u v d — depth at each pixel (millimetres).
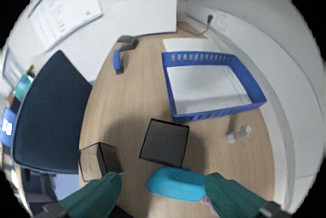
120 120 275
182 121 239
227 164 193
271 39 105
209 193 65
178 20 768
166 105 289
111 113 289
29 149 70
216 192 55
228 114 243
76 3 295
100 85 356
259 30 133
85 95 357
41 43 392
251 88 270
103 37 815
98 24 650
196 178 127
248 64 288
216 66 354
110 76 376
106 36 816
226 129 239
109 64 426
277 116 172
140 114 280
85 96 357
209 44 433
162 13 416
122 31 492
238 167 182
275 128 174
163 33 550
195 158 213
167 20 463
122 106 298
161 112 279
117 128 264
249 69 277
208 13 345
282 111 151
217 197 50
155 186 133
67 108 255
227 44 377
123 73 375
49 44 502
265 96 219
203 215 132
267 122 215
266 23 100
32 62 483
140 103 298
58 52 185
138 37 557
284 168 91
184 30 604
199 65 364
